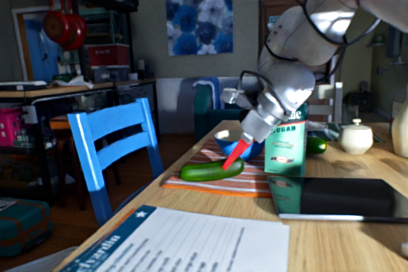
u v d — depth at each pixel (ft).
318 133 3.509
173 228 1.535
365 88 20.821
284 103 1.769
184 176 2.062
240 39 12.750
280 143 2.150
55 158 9.507
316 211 1.595
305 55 1.622
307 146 2.613
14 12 15.508
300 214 1.569
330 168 2.348
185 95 14.026
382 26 18.261
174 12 13.130
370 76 20.557
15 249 5.228
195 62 13.533
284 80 1.762
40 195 7.187
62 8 8.502
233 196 1.900
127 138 3.080
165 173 2.357
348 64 20.752
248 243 1.384
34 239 5.605
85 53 13.830
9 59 15.526
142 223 1.595
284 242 1.383
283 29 1.681
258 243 1.382
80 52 9.542
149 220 1.624
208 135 3.617
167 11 13.205
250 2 12.287
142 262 1.273
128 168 9.791
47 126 8.132
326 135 3.396
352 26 20.133
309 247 1.348
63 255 3.516
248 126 1.863
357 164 2.420
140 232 1.508
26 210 5.599
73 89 7.732
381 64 18.252
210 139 3.372
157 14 13.483
